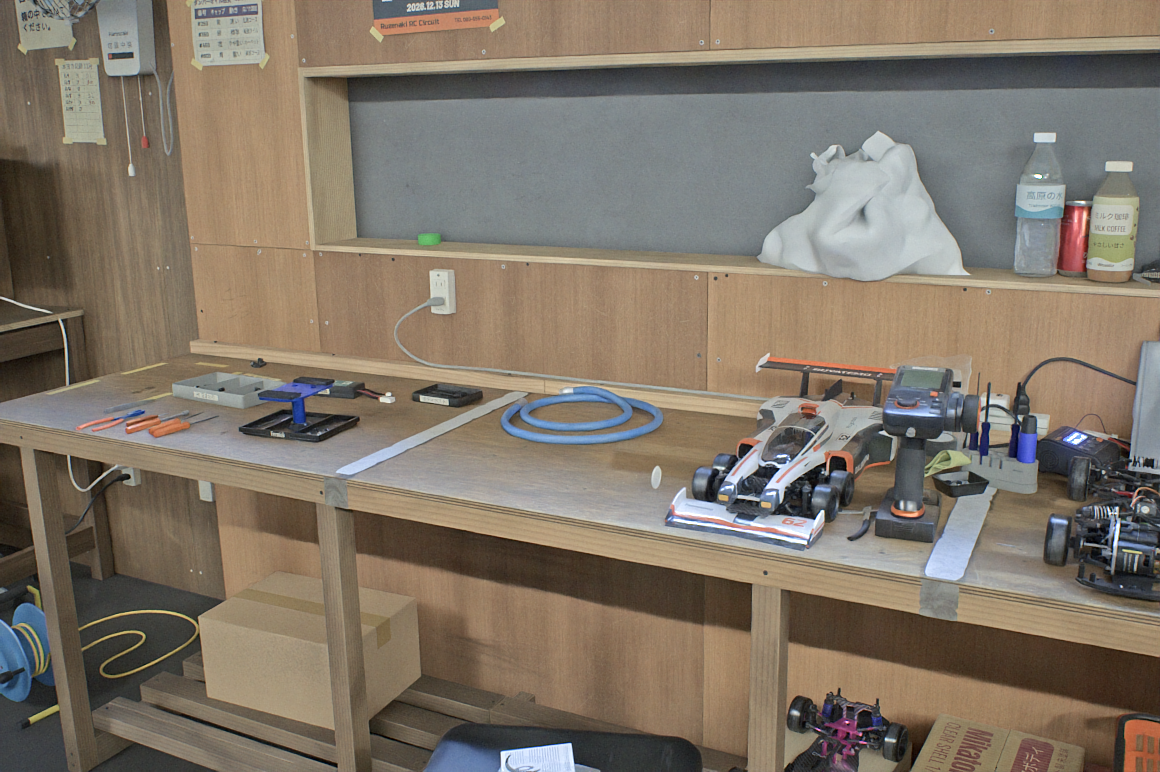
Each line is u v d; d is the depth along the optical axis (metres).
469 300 2.294
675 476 1.717
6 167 3.093
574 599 2.341
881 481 1.678
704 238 2.179
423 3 2.183
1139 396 1.694
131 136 2.841
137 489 3.138
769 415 1.787
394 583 2.565
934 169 1.952
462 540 2.444
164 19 2.702
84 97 2.882
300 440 1.924
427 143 2.425
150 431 1.980
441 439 1.929
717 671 2.219
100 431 2.010
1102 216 1.743
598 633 2.332
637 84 2.171
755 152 2.093
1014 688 1.947
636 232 2.243
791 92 2.037
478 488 1.677
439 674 2.564
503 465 1.783
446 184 2.426
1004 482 1.627
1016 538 1.449
